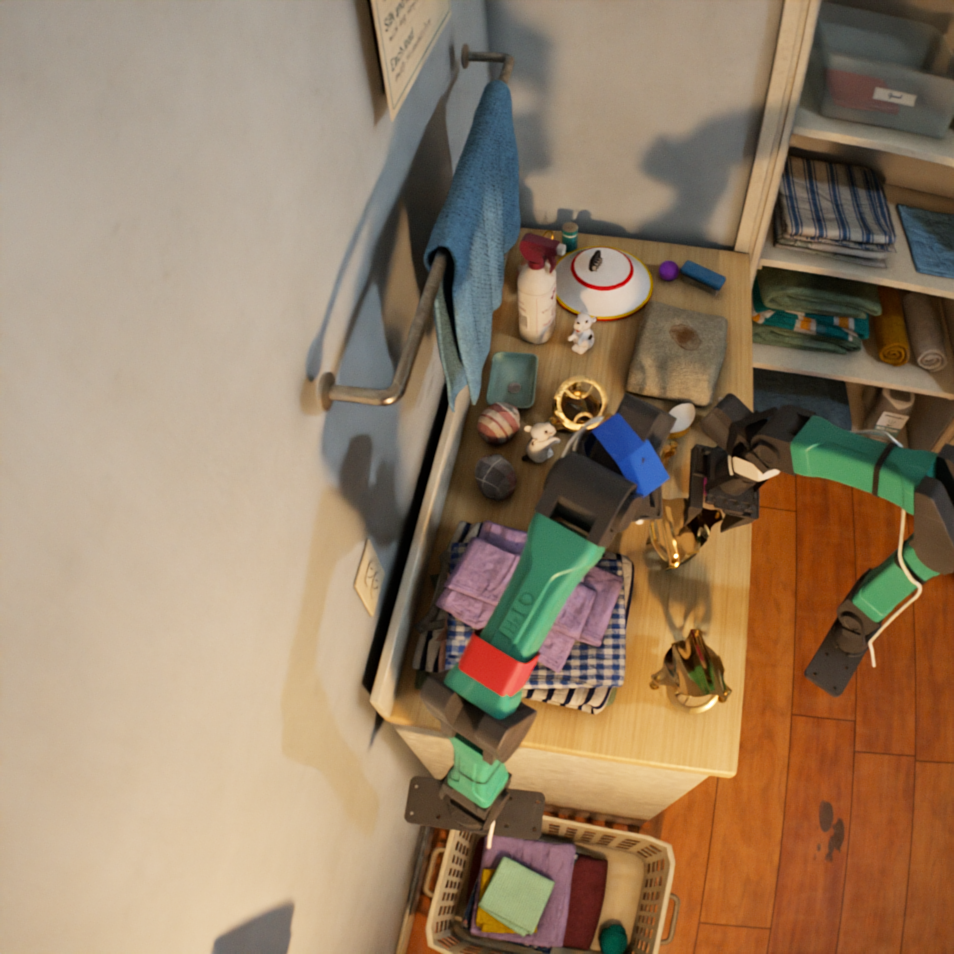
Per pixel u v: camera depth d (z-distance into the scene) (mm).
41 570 396
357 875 1184
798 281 1785
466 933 1694
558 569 656
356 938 1224
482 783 835
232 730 671
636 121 1393
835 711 1905
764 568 2148
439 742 1241
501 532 1154
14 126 318
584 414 1324
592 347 1469
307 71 629
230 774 674
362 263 855
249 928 741
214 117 501
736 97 1291
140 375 472
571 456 675
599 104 1379
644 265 1568
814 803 1782
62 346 391
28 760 389
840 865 1685
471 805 925
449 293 974
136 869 512
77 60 350
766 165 1383
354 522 960
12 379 355
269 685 749
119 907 487
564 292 1528
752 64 1223
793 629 2042
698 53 1234
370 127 807
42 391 380
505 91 990
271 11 543
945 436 1931
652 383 1371
